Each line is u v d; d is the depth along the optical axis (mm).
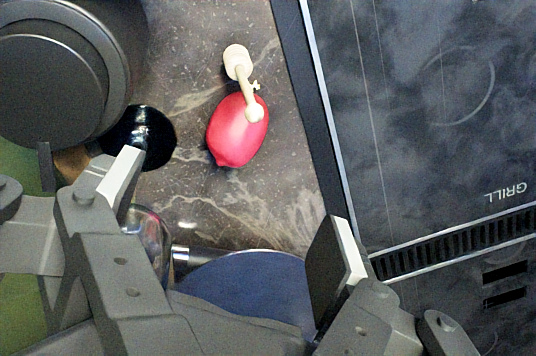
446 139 477
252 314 449
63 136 268
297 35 394
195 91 409
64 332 86
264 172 462
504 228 556
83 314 105
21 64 244
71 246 103
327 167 468
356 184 489
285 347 102
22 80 248
